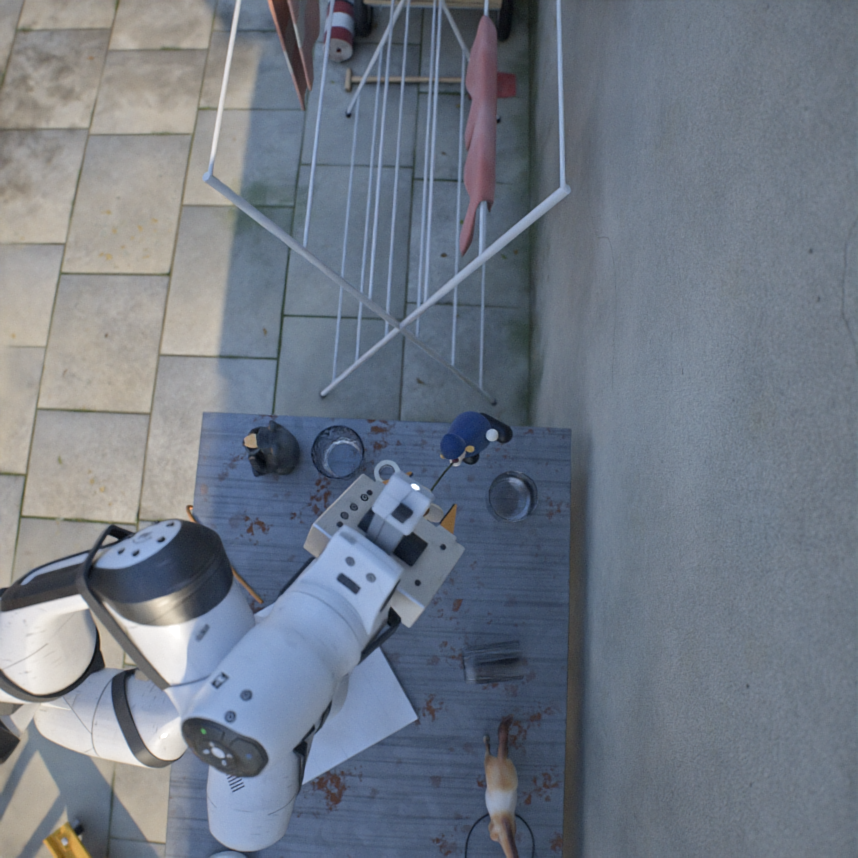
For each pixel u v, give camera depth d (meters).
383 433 1.170
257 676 0.446
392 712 1.068
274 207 2.117
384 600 0.504
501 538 1.134
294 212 2.113
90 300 2.052
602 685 1.011
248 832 0.684
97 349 2.019
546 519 1.140
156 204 2.118
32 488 1.933
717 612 0.623
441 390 1.990
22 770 1.773
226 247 2.085
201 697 0.440
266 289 2.056
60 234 2.099
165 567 0.463
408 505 0.485
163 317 2.044
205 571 0.476
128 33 2.259
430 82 1.576
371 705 1.070
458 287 2.055
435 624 1.106
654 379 0.847
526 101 2.190
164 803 1.758
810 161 0.485
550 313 1.653
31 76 2.226
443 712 1.078
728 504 0.614
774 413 0.535
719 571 0.625
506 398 1.985
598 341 1.153
